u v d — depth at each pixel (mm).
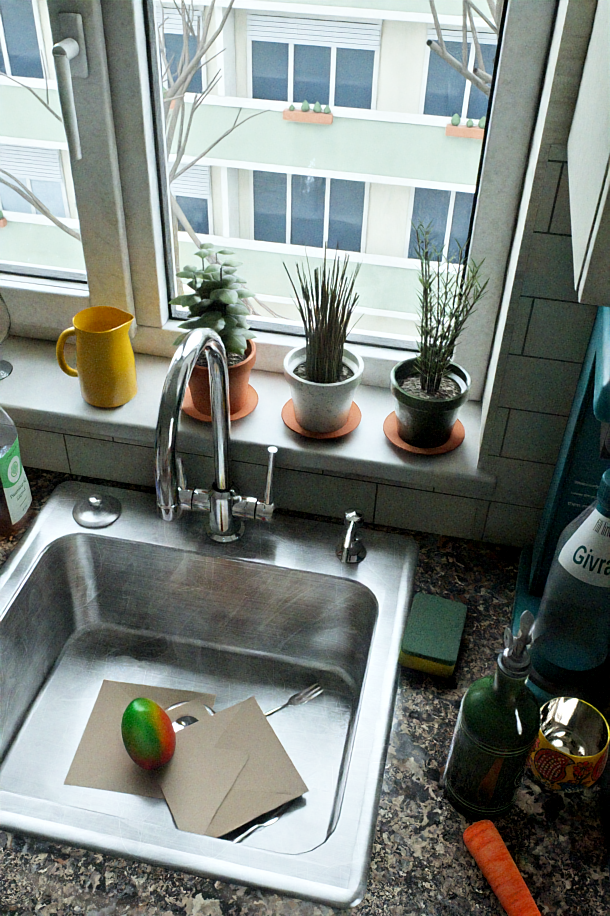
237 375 1133
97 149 1103
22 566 1134
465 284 1042
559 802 899
